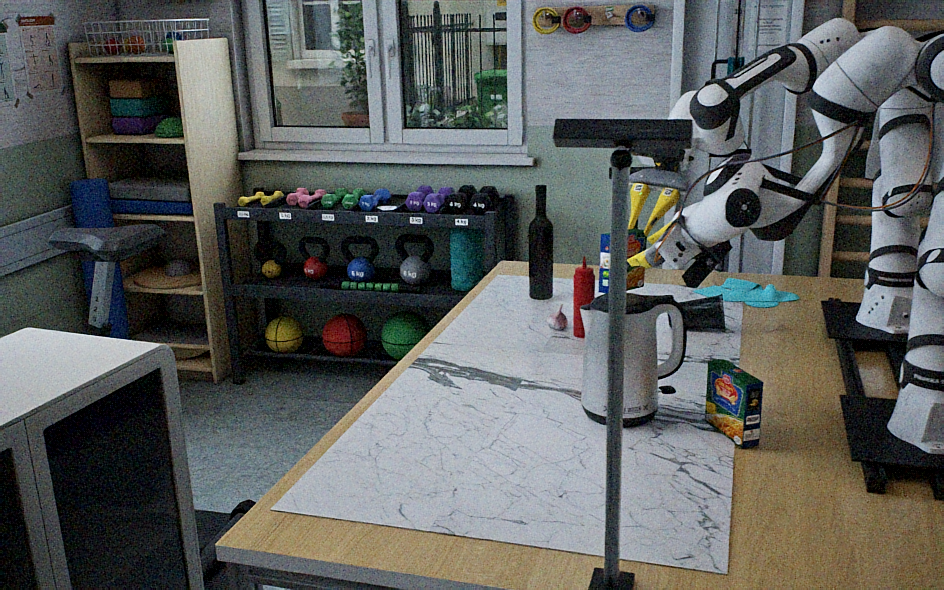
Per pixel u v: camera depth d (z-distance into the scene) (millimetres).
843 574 1373
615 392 1253
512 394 2026
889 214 2241
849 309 2428
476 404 1979
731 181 1687
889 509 1544
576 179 3847
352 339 4005
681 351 1887
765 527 1500
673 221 1767
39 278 3728
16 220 3585
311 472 1706
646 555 1426
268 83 4153
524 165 3849
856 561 1404
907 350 1688
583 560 1421
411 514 1555
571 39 3685
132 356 1905
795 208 1711
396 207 3691
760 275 2879
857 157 3558
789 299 2628
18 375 1818
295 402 3872
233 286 3932
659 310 1844
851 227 3640
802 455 1734
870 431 1742
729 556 1424
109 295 2492
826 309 2432
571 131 1157
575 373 2135
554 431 1845
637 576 1379
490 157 3890
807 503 1569
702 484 1631
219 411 3805
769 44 3450
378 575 1416
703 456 1732
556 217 3916
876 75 1554
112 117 3944
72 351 1942
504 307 2621
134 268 4261
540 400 1992
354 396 3916
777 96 3497
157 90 3994
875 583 1349
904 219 2257
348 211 3703
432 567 1412
